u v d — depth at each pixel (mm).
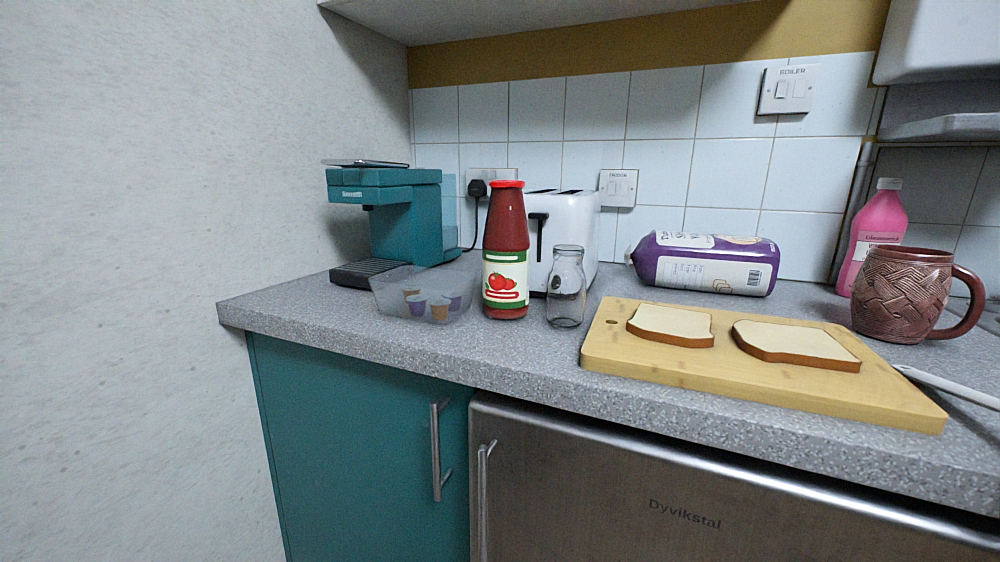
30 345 494
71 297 523
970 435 361
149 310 605
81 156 516
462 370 506
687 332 501
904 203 751
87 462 558
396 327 591
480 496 487
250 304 683
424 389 595
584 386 441
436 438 552
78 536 558
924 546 346
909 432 364
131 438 603
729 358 461
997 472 316
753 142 823
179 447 667
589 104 932
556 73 948
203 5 625
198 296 668
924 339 565
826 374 427
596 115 932
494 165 1065
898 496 371
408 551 709
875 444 348
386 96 1037
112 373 572
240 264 728
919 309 520
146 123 576
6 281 469
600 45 896
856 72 733
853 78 737
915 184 738
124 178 560
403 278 849
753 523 402
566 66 935
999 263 719
